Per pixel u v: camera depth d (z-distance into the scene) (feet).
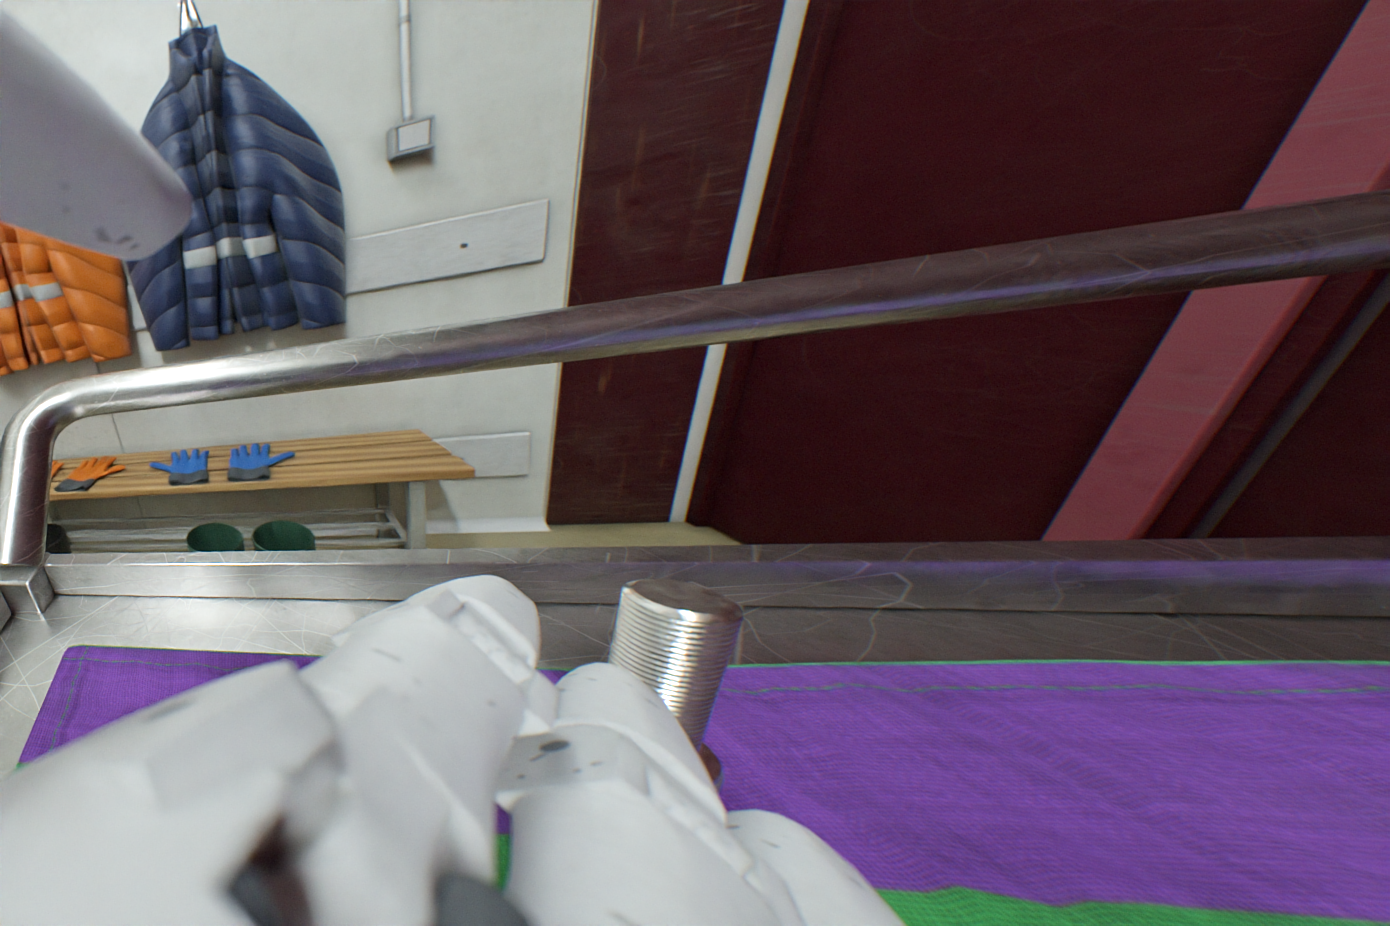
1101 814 0.250
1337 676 0.288
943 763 0.283
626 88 2.949
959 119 2.224
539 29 2.939
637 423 3.752
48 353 4.252
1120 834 0.241
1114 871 0.230
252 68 3.370
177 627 0.528
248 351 4.274
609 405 3.744
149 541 5.366
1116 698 0.297
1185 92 1.709
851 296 0.447
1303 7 1.507
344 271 3.575
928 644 0.357
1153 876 0.226
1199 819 0.241
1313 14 1.496
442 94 3.183
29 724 0.436
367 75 3.234
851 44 2.538
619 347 0.514
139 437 4.956
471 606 0.191
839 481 2.931
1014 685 0.316
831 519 3.007
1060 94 1.955
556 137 3.139
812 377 2.974
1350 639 0.309
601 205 3.223
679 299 0.491
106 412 0.720
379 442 3.935
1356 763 0.250
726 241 3.148
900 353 2.561
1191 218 0.401
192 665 0.466
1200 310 1.720
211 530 3.488
